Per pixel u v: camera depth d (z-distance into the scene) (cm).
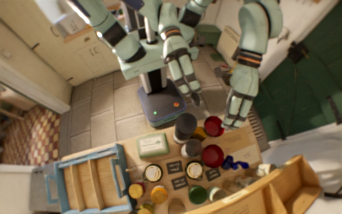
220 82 161.6
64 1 52.8
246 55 16.6
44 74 90.7
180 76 23.2
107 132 138.0
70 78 137.6
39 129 138.9
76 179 45.8
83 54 107.9
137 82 159.7
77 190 43.6
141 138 48.9
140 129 139.4
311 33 34.3
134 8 16.6
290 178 26.3
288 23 47.5
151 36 51.4
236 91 21.4
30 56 62.5
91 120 142.7
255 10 9.2
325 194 14.2
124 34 37.2
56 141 133.3
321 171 24.0
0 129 119.7
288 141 98.5
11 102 103.3
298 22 38.5
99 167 50.8
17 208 37.1
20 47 45.7
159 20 20.1
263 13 8.8
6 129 138.7
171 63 22.2
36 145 130.1
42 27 49.4
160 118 115.1
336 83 32.0
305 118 71.5
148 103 119.6
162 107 118.4
